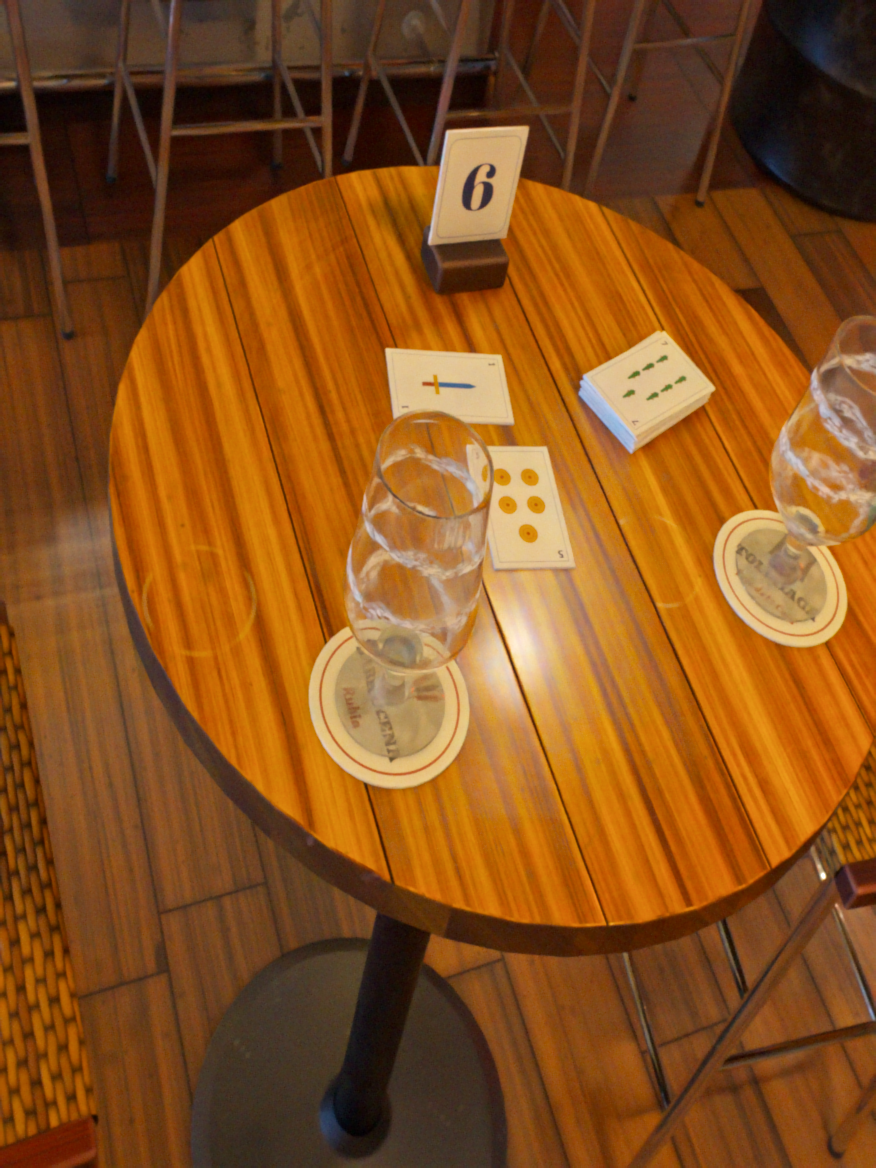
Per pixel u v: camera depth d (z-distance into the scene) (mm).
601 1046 1819
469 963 1847
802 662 860
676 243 2944
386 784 737
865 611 899
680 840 761
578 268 1049
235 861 1858
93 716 1941
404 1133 1661
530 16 3374
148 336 900
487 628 819
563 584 853
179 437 854
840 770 816
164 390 875
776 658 857
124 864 1819
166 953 1760
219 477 842
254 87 2834
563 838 744
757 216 3077
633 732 798
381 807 730
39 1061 904
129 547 794
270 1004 1729
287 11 2760
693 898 740
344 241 1004
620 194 3006
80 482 2186
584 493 905
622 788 772
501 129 935
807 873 2057
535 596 842
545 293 1021
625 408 940
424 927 725
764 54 3115
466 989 1824
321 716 753
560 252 1055
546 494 894
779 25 3029
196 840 1863
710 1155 1765
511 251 1042
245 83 2654
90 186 2620
